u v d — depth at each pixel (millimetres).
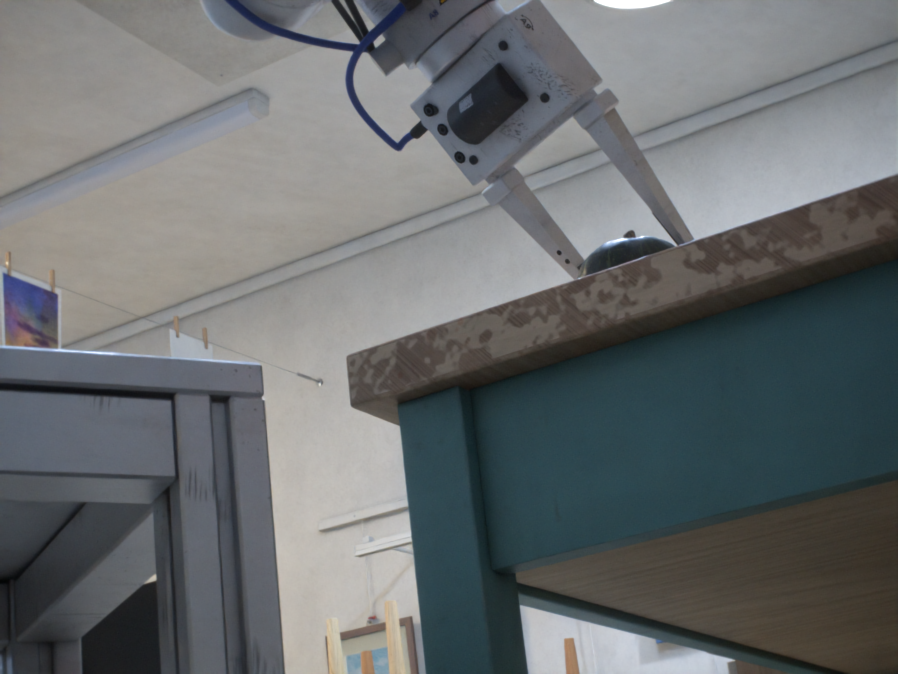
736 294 902
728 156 5135
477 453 987
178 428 678
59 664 932
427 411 997
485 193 1073
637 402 938
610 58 4835
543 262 5397
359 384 1010
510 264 5463
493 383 993
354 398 1009
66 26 4367
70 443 656
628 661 4883
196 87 4733
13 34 4374
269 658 658
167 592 675
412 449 996
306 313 5870
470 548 957
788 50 4903
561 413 963
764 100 5095
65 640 935
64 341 6405
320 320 5828
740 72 4997
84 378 666
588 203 5363
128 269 5847
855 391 872
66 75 4595
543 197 5461
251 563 669
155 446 672
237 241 5729
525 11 1000
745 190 5074
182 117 4885
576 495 944
